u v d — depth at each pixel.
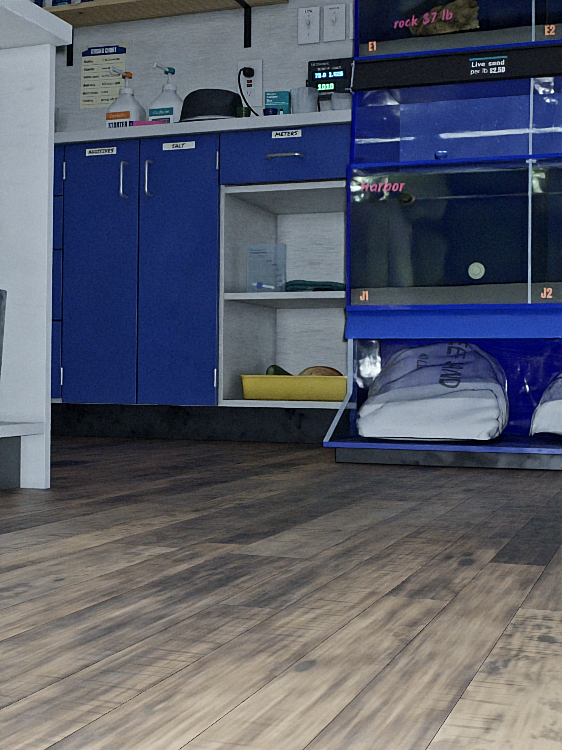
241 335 3.184
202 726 0.578
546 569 1.063
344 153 2.914
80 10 3.541
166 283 3.091
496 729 0.577
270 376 3.067
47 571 1.028
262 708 0.611
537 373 2.618
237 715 0.598
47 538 1.234
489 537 1.275
